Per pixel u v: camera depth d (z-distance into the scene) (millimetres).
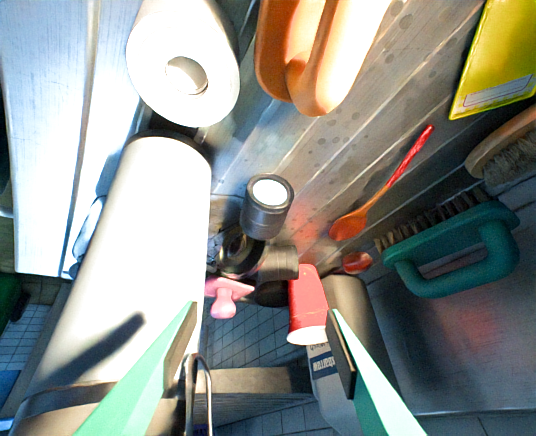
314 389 519
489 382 427
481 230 347
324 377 458
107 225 194
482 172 310
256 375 573
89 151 282
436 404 473
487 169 301
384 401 74
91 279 169
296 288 452
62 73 224
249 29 208
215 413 772
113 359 143
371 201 337
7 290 1955
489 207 330
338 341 98
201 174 250
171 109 203
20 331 2300
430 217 391
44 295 2319
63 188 313
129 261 173
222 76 188
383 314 585
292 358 762
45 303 2427
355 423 408
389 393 77
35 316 2385
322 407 449
